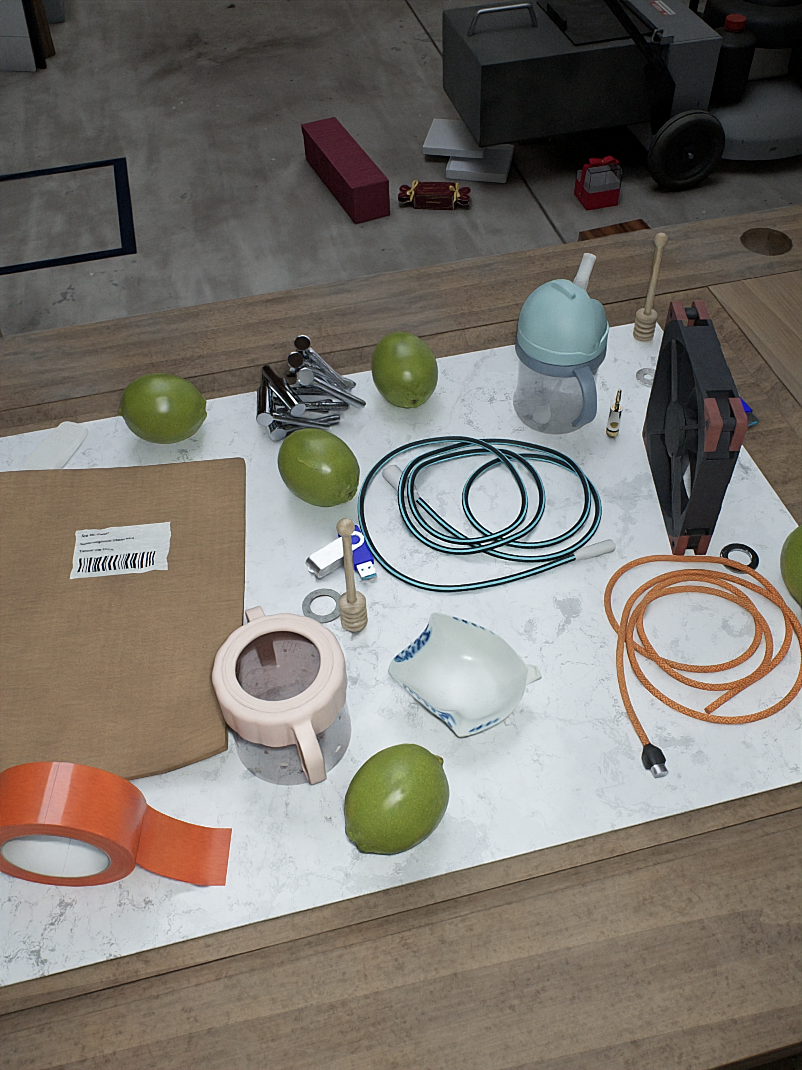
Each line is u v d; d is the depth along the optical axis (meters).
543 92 2.301
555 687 0.675
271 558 0.759
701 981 0.538
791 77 2.522
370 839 0.565
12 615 0.724
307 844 0.606
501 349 0.922
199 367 0.904
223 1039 0.526
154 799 0.628
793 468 0.811
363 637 0.708
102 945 0.568
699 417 0.669
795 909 0.563
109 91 2.944
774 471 0.809
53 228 2.440
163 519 0.784
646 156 2.596
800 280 0.968
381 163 2.609
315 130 2.539
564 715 0.661
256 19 3.274
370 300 0.965
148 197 2.526
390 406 0.873
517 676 0.657
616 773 0.631
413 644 0.659
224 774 0.639
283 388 0.838
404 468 0.821
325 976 0.546
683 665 0.678
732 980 0.538
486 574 0.743
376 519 0.783
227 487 0.806
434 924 0.563
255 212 2.463
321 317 0.949
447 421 0.858
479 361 0.911
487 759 0.641
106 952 0.565
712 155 2.420
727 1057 0.513
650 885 0.575
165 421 0.807
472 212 2.435
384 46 3.102
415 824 0.564
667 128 2.344
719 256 0.999
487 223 2.400
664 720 0.656
